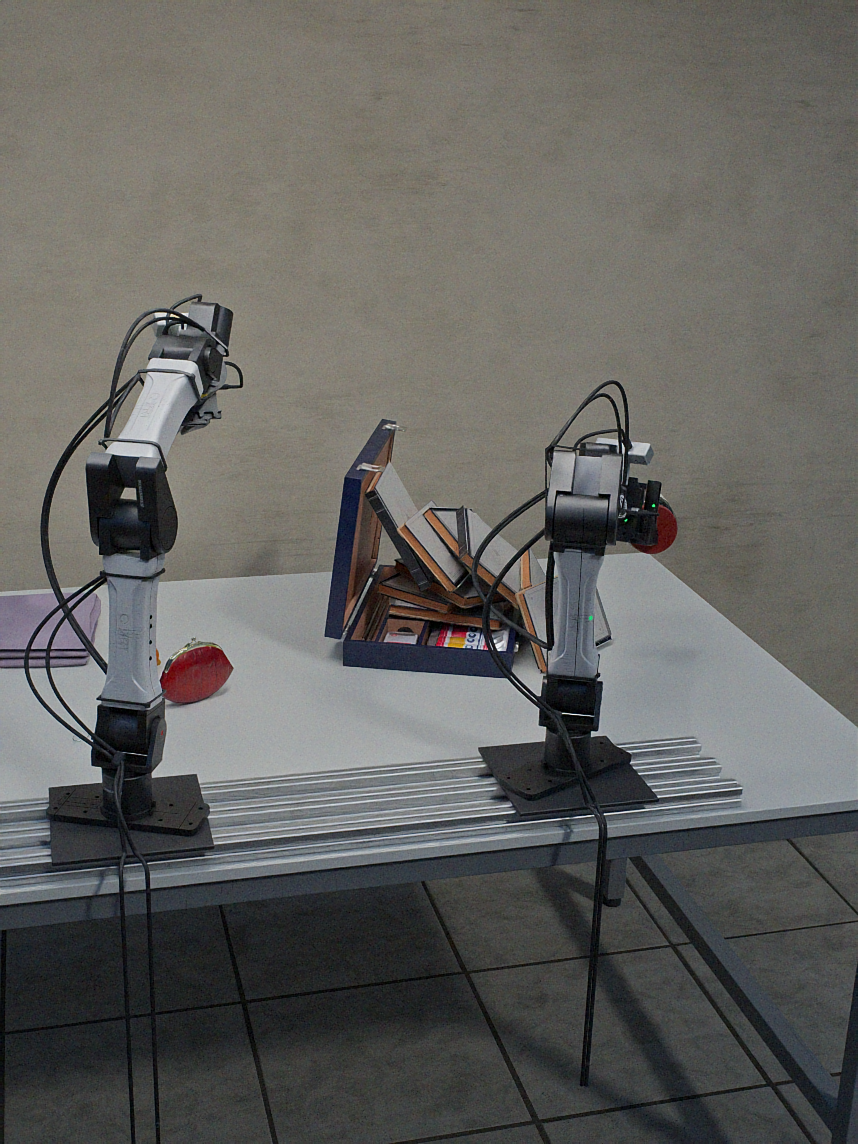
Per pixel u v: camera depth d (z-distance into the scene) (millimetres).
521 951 3127
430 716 2301
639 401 3146
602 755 2089
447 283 2954
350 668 2466
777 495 3309
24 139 2666
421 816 1949
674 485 3235
